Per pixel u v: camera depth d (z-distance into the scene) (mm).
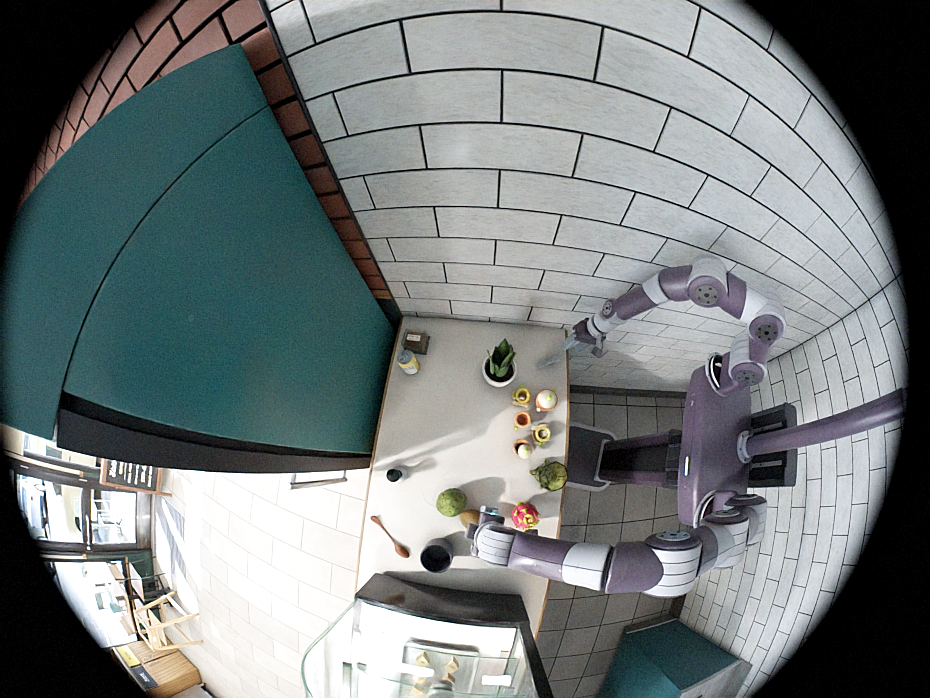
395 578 662
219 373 317
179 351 240
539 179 441
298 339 525
